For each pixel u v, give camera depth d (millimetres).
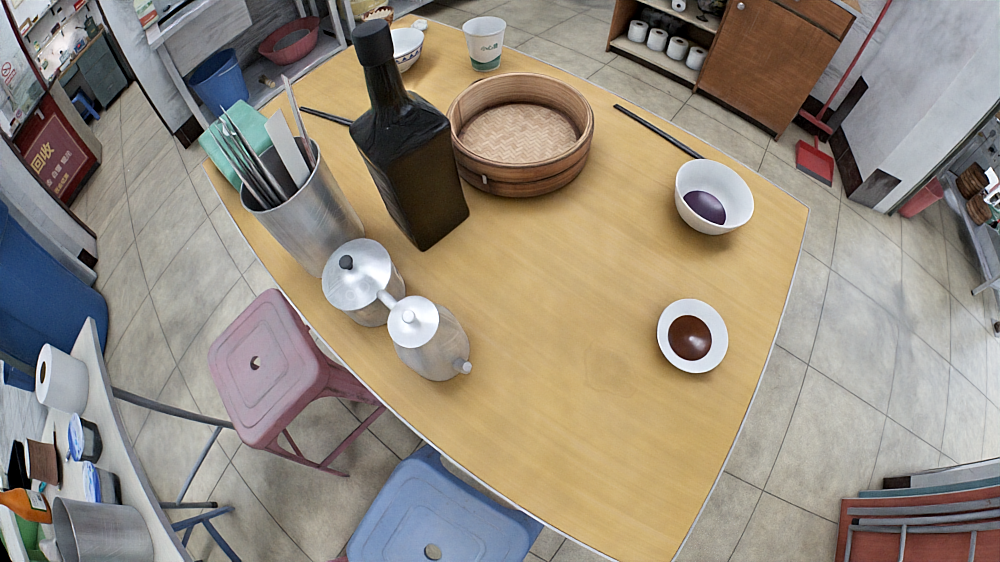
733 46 1540
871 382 1200
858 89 1649
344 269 311
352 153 486
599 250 467
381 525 455
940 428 1120
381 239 426
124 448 178
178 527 356
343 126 511
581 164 495
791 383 1161
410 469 516
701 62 1848
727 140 1736
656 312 437
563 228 475
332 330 360
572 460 342
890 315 1380
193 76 936
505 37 1931
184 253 979
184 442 655
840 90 1772
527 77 522
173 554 144
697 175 514
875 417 1126
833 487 978
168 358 768
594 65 1883
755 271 489
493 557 468
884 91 1421
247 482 689
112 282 774
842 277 1435
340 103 537
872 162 1517
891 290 1456
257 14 1238
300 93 541
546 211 484
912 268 1563
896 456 1046
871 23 1370
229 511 593
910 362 1272
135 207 987
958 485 607
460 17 2019
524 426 352
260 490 693
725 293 464
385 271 340
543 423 356
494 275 429
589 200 503
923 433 1103
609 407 375
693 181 519
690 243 494
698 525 896
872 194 1629
